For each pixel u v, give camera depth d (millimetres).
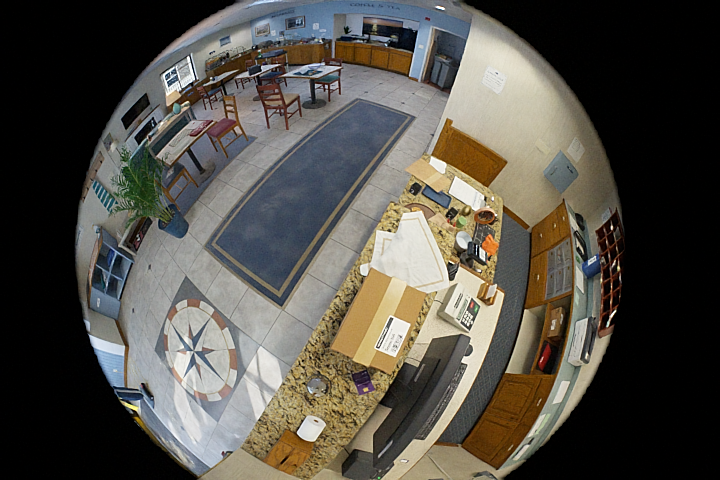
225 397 1290
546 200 1555
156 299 1572
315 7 1993
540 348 1060
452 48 3703
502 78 846
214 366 1407
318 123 2670
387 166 2344
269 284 1757
